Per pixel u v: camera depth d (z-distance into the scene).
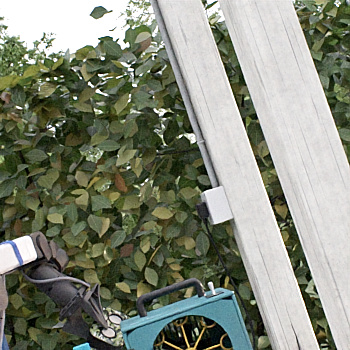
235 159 1.901
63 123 2.221
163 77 2.065
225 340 1.717
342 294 1.228
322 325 2.096
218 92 1.913
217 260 2.126
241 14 1.258
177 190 2.170
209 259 2.073
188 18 1.925
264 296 1.875
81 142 2.182
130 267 2.044
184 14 1.925
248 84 1.330
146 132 2.106
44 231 2.274
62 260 1.806
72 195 2.468
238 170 1.899
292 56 1.258
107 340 1.696
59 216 2.003
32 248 1.693
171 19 1.921
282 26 1.262
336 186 1.244
